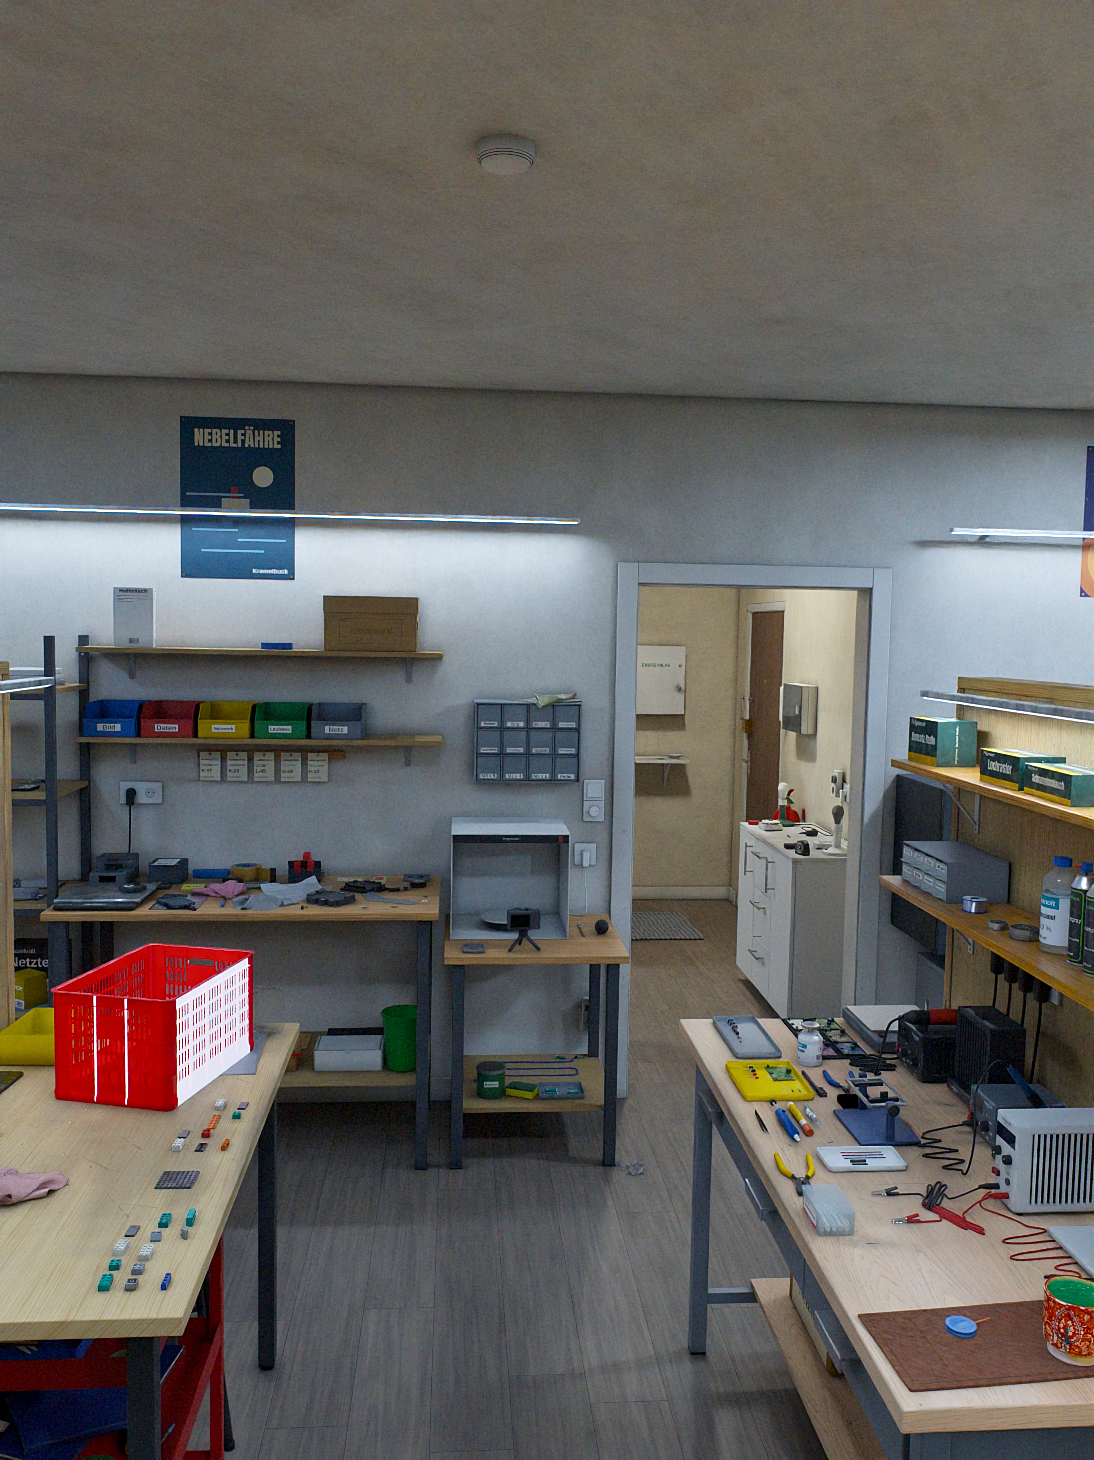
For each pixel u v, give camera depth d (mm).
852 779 4903
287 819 4613
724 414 4631
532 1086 4288
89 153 2333
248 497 4506
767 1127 2423
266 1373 2988
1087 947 2186
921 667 4774
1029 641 4802
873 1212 2074
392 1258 3544
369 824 4641
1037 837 2659
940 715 4796
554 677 4656
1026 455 4742
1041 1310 1772
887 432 4689
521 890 4661
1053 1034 2578
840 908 5468
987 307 3298
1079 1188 2075
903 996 4875
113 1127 2365
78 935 4582
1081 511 4778
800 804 6753
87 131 2228
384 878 4568
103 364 4235
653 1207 3889
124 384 4439
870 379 4247
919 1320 1741
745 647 8081
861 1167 2228
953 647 4778
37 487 4442
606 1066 4154
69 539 4466
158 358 4123
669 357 3966
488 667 4632
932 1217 2060
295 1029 2960
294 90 2042
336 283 3184
